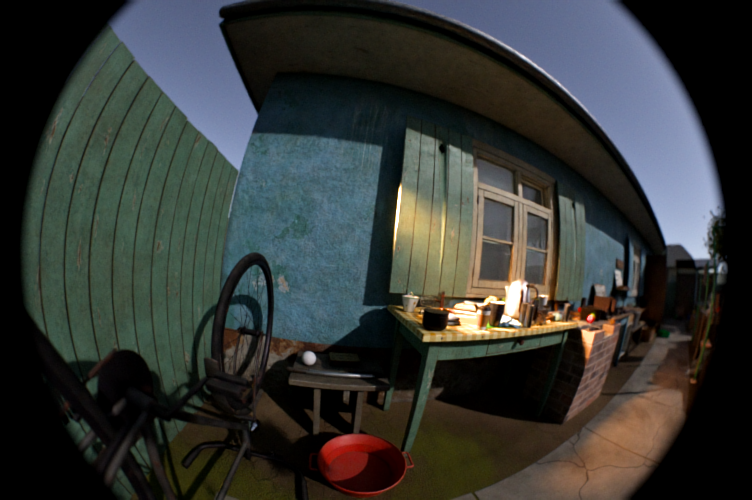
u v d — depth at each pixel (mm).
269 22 738
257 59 1074
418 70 1220
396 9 711
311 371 978
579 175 1855
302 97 1309
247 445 600
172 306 699
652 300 2118
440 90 1395
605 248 1960
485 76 1107
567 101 978
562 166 1774
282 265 1282
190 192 765
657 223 1703
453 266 1370
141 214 469
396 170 1415
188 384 741
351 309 1348
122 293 388
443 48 958
